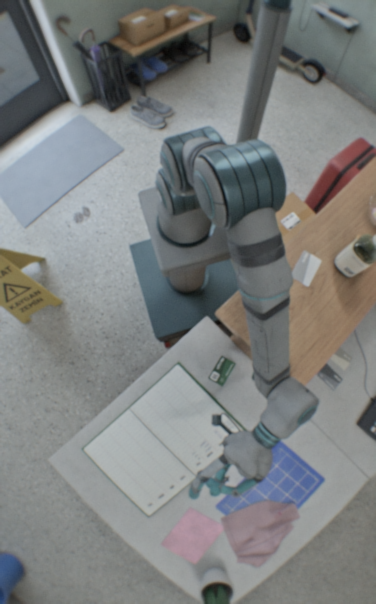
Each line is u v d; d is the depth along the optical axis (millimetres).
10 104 1799
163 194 654
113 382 1636
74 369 1650
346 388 909
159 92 2140
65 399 1610
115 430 869
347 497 823
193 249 847
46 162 1973
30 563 1355
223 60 2251
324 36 1896
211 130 470
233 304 717
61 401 1607
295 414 518
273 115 2084
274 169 325
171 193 635
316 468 850
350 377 917
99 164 1959
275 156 325
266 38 399
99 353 1673
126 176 1940
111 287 1761
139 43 1678
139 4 1624
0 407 1589
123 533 800
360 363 927
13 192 1917
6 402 1597
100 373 1647
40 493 1474
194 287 1378
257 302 414
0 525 1409
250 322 478
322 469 848
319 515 811
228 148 334
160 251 846
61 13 1346
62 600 1297
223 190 324
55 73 1833
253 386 913
